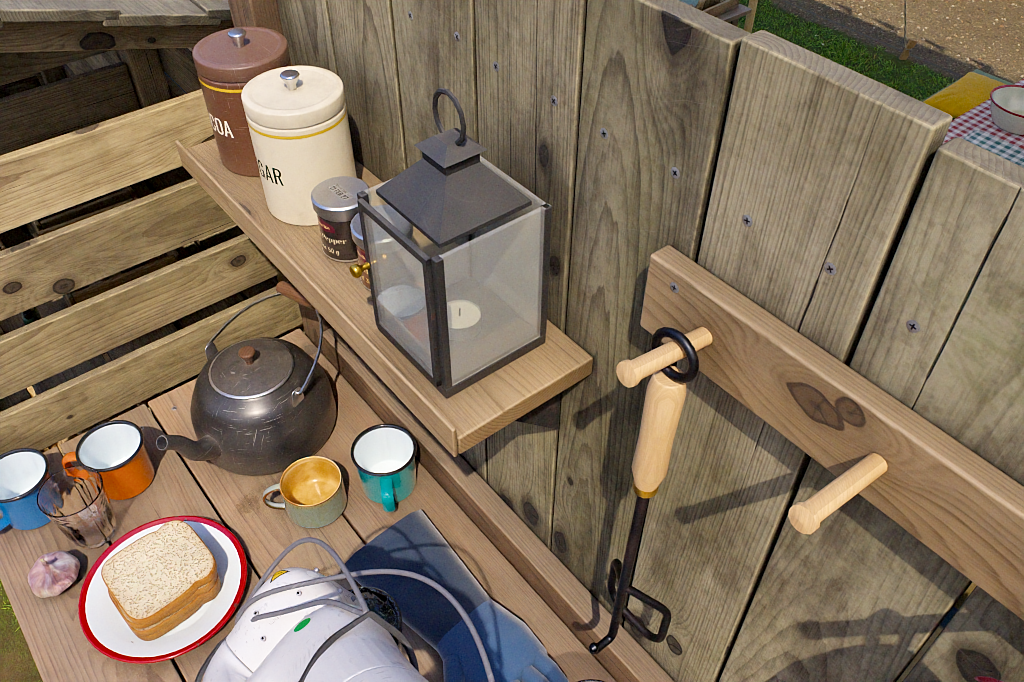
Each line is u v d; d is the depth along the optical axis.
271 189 0.869
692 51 0.511
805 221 0.502
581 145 0.638
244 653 0.609
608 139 0.610
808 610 0.675
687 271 0.586
